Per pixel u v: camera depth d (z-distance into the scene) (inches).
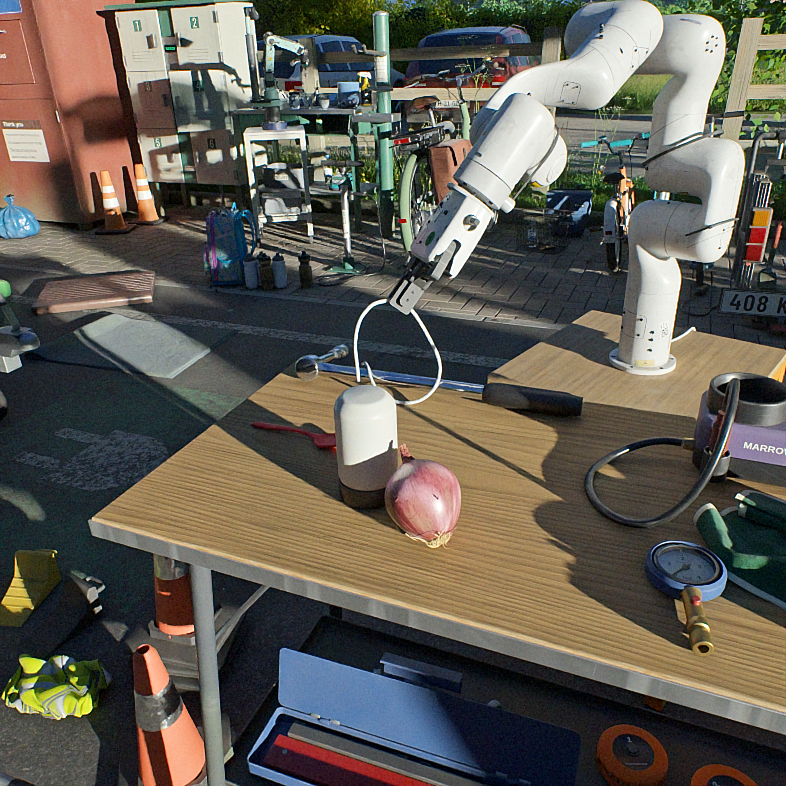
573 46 41.42
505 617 23.65
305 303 146.70
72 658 59.25
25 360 123.18
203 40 196.96
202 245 195.25
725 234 45.38
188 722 48.63
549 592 24.67
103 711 56.05
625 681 21.84
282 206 189.22
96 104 212.11
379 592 24.93
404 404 38.18
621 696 55.80
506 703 44.54
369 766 40.03
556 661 22.61
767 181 117.32
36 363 121.79
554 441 34.10
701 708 21.13
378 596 24.78
